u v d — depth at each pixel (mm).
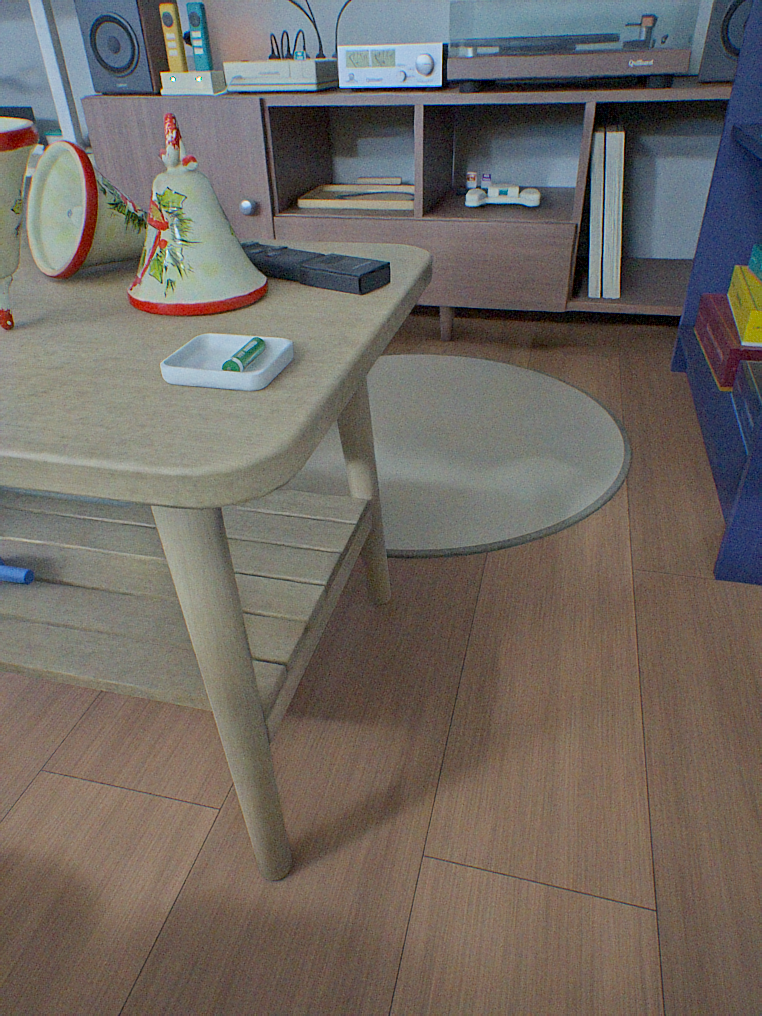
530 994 525
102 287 595
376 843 624
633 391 1405
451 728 725
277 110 1497
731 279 1321
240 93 1516
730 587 900
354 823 640
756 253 1237
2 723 747
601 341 1640
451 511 1051
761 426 794
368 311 527
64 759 707
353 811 650
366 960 546
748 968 537
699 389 1165
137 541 730
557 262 1455
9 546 728
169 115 495
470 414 1324
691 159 1661
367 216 1519
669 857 608
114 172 1586
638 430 1265
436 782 673
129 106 1502
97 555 711
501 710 743
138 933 567
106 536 739
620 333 1681
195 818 649
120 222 607
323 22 1697
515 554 968
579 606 877
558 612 868
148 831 639
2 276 479
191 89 1495
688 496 1080
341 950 552
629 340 1641
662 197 1716
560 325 1740
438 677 784
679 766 683
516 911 573
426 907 577
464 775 679
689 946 550
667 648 813
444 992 527
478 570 941
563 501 1066
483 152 1758
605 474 1129
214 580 445
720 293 1377
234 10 1731
